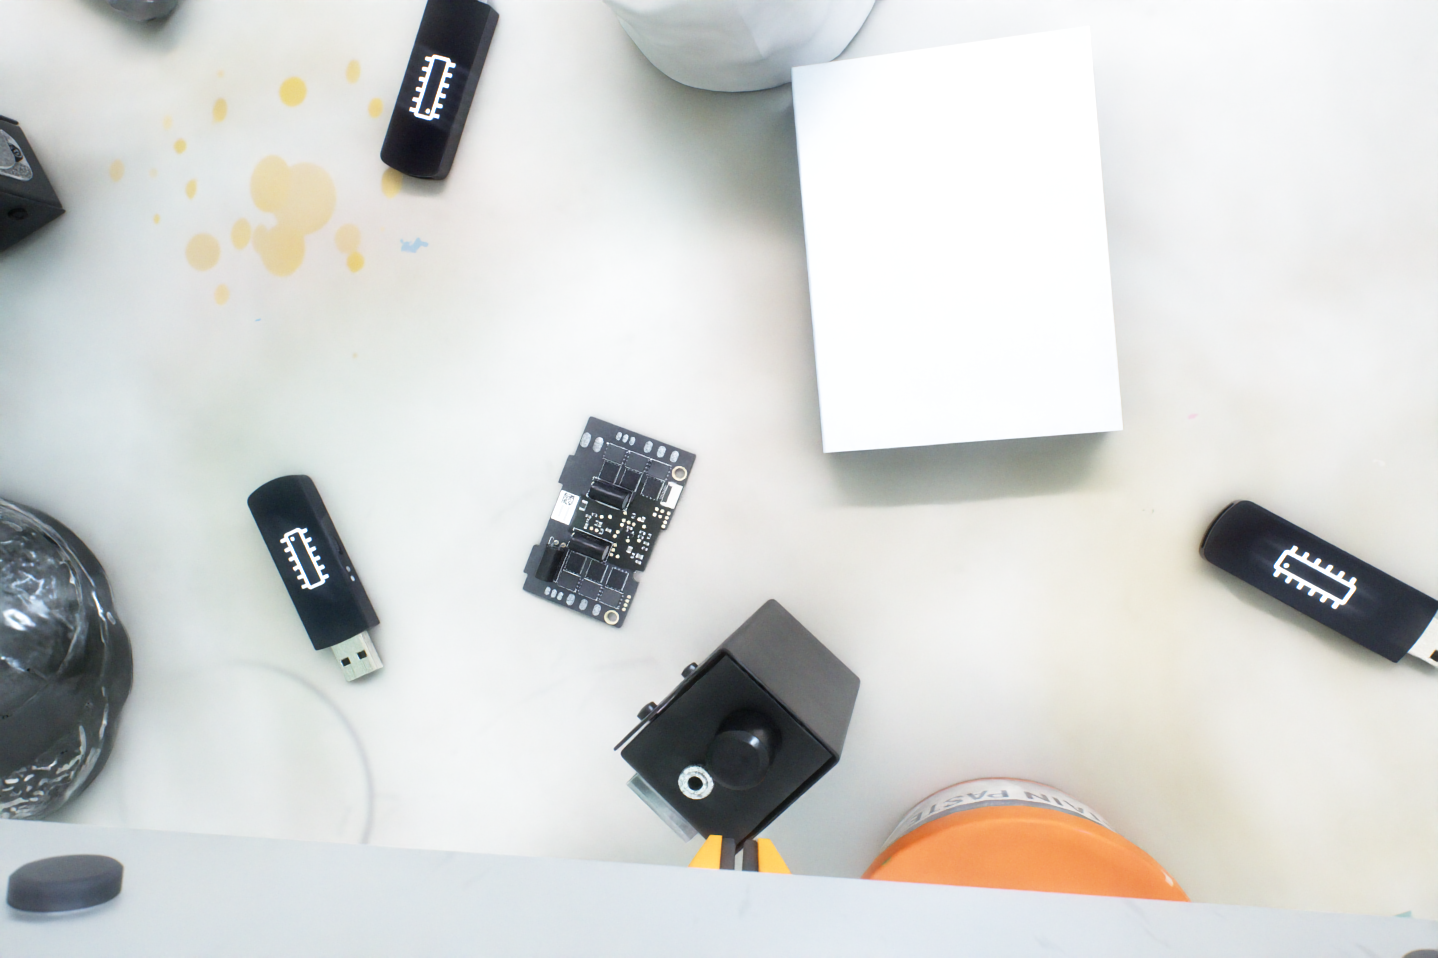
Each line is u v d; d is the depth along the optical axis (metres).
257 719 0.366
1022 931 0.070
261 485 0.355
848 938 0.067
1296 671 0.307
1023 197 0.293
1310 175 0.304
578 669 0.345
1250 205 0.307
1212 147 0.308
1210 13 0.307
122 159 0.370
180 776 0.371
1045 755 0.320
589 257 0.341
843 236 0.302
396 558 0.355
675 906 0.071
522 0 0.343
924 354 0.299
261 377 0.362
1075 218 0.291
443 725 0.354
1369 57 0.300
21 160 0.357
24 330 0.378
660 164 0.336
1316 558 0.299
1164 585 0.313
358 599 0.351
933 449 0.324
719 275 0.334
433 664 0.354
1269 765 0.309
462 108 0.342
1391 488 0.302
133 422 0.371
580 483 0.342
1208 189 0.308
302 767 0.363
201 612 0.368
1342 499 0.304
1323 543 0.298
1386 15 0.299
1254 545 0.301
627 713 0.343
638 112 0.337
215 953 0.059
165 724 0.372
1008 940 0.068
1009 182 0.294
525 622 0.348
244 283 0.363
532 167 0.344
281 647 0.363
